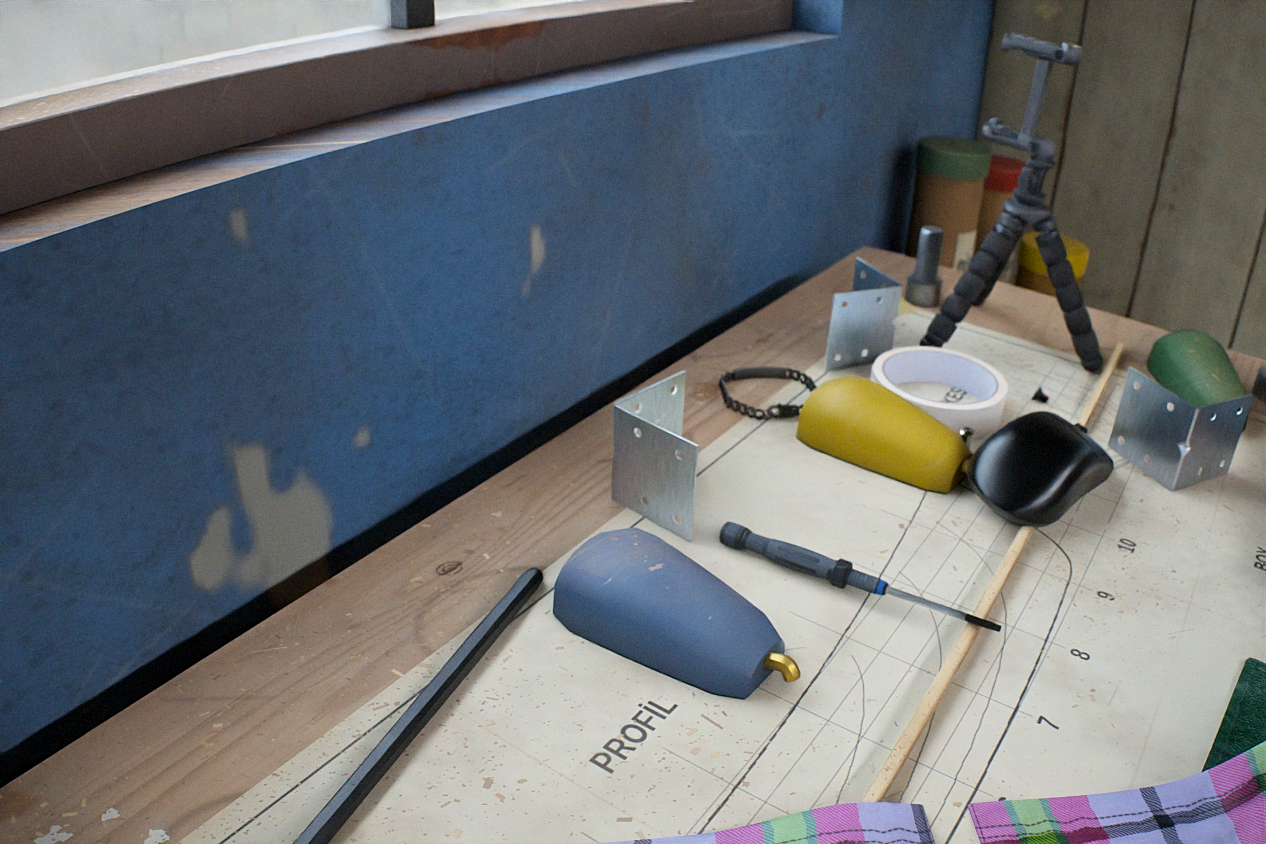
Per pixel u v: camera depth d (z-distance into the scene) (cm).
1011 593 51.1
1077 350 74.5
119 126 45.4
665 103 75.1
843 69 99.1
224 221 46.8
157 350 45.7
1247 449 65.4
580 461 61.0
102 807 36.2
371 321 57.2
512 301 67.4
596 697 43.8
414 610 48.4
